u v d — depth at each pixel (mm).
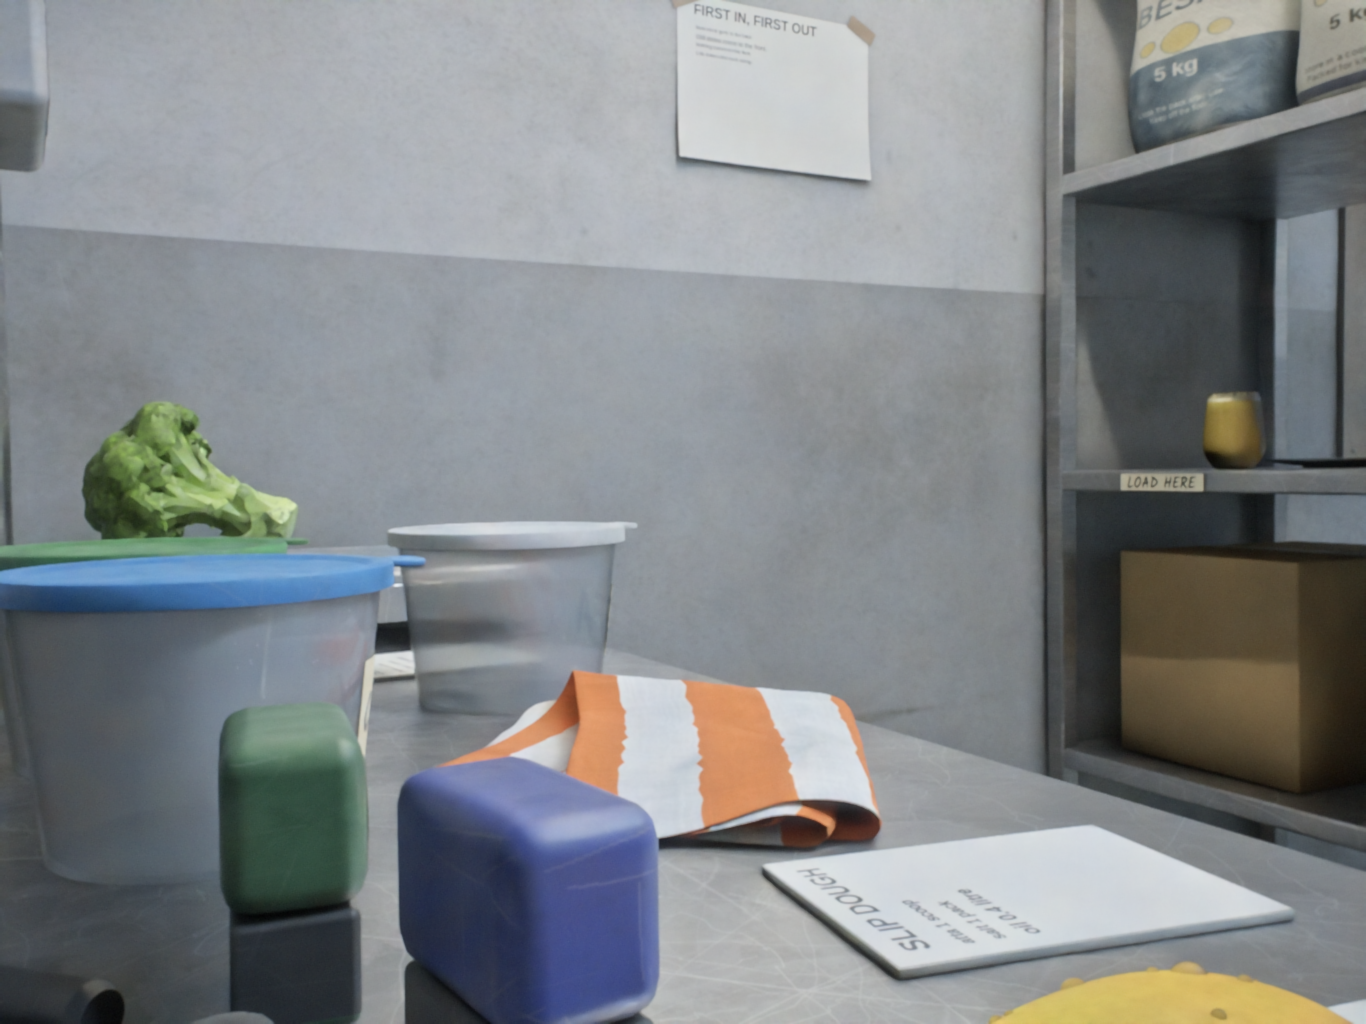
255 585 449
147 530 1091
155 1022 345
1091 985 202
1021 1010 198
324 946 326
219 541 725
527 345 1575
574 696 694
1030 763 1966
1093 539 2017
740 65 1704
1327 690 1686
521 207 1569
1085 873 445
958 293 1883
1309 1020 187
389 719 752
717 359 1699
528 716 683
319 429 1462
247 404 1425
